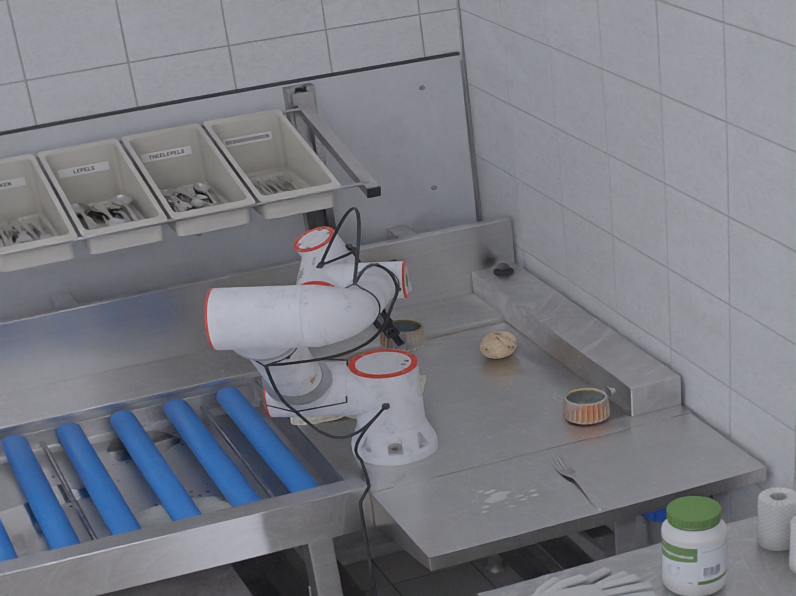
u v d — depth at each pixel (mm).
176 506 2865
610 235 3148
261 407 3346
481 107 3526
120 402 3232
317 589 2932
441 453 2965
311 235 3011
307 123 3374
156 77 3303
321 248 2967
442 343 3395
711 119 2663
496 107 3452
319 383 2853
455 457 2948
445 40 3494
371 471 2924
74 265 3421
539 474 2866
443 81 3526
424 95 3525
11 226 3206
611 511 2741
